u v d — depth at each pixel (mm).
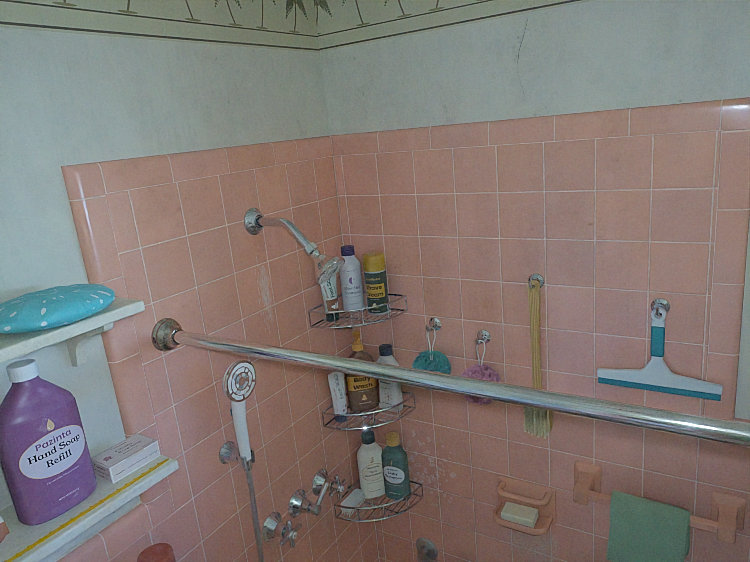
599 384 1363
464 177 1398
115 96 1051
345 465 1731
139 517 1127
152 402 1135
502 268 1411
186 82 1181
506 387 769
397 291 1596
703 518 1256
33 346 800
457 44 1338
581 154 1241
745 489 1255
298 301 1496
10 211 913
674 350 1252
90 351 1040
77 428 914
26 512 867
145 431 1126
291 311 1475
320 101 1554
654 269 1228
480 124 1343
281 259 1430
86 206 997
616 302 1289
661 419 666
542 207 1317
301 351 961
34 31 927
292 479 1521
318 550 1640
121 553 1098
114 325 1055
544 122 1264
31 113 930
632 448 1363
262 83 1365
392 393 1630
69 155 986
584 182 1254
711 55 1090
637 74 1162
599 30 1176
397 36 1409
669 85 1139
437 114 1411
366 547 1864
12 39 900
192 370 1215
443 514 1732
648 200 1197
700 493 1308
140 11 1082
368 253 1557
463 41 1328
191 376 1214
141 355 1108
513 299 1418
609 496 1353
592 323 1331
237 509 1356
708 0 1069
